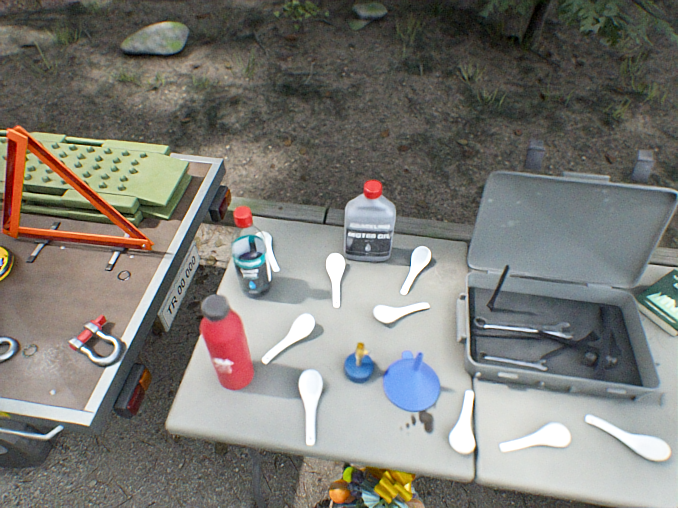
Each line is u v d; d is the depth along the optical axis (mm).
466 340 1004
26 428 1352
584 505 1536
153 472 1581
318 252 1226
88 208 1426
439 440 917
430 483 1572
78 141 1609
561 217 1016
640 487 867
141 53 3235
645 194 963
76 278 1322
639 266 1050
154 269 1348
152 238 1425
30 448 1371
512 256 1085
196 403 957
